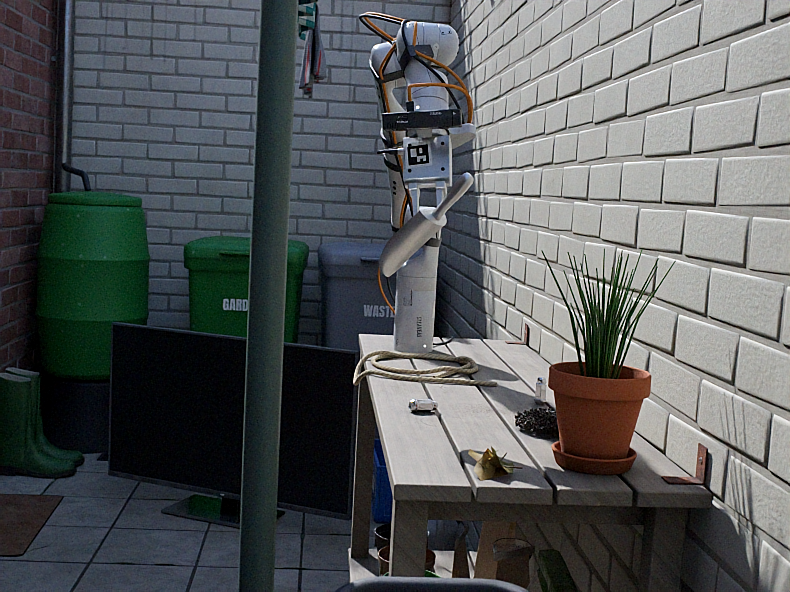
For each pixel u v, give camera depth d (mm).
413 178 1649
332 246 4168
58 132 4360
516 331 2697
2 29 3683
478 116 3545
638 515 1383
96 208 4001
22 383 3708
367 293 4081
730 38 1341
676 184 1518
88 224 3988
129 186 4506
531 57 2671
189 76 4474
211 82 4482
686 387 1445
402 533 1317
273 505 1118
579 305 2058
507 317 2832
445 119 1598
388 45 2014
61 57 4320
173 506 3458
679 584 1352
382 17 1793
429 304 2315
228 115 4503
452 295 4030
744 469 1235
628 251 1748
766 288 1196
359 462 2532
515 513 1371
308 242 4590
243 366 3365
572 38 2224
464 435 1555
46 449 3865
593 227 1979
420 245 1607
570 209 2173
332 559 3090
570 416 1376
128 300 4092
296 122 4527
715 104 1381
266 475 1107
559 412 1398
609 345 1382
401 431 1559
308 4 1470
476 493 1291
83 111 4457
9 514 3296
